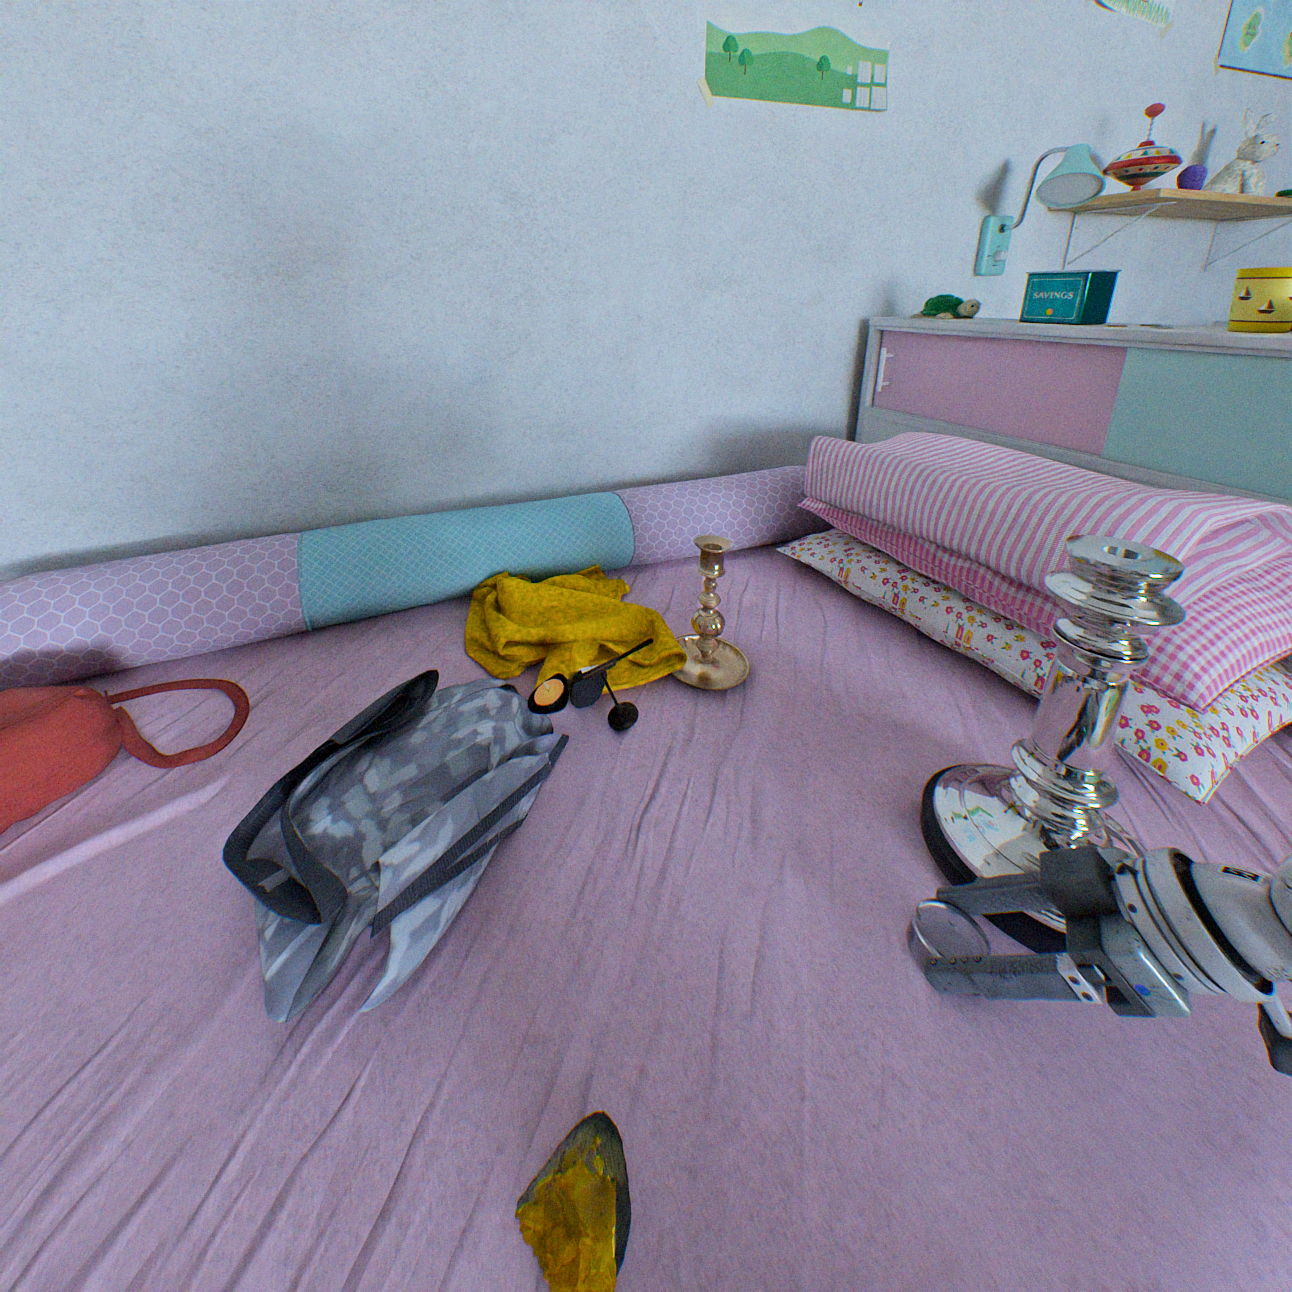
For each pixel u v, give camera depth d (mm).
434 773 550
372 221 895
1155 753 562
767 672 762
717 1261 300
